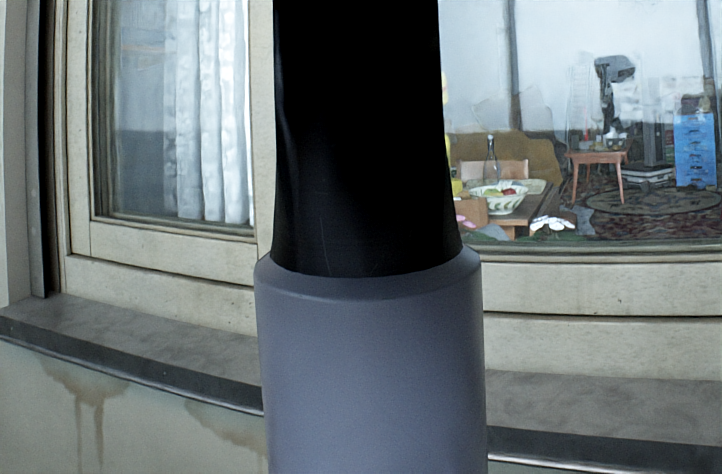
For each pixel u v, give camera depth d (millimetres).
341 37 75
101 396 807
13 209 945
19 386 874
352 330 66
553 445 550
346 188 71
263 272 75
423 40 75
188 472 737
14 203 948
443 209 76
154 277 895
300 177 72
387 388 65
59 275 971
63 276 970
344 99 72
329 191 71
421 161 73
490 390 646
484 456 73
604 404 590
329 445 64
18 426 865
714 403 563
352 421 64
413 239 71
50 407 843
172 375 724
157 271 914
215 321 845
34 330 827
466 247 82
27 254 956
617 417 563
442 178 75
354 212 70
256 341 802
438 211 74
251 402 677
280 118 73
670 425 537
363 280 69
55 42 1037
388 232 70
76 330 818
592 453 535
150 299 893
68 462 817
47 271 980
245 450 710
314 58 74
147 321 862
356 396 65
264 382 73
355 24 75
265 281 73
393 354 66
